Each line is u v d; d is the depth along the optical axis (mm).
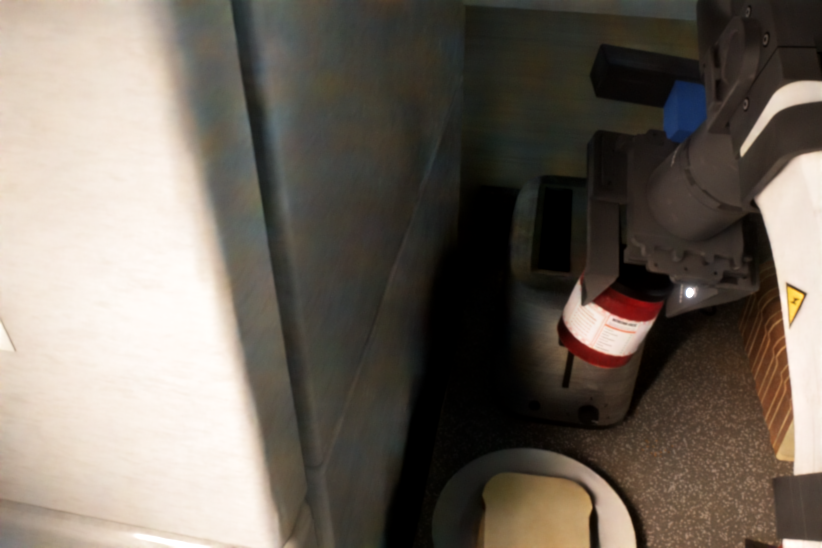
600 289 491
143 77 217
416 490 937
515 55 936
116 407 326
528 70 945
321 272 388
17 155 246
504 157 1031
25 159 246
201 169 240
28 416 345
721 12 389
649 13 585
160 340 291
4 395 338
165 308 279
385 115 499
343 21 374
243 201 272
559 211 901
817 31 284
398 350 668
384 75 482
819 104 267
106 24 209
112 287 277
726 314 982
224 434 322
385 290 581
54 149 241
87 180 246
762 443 807
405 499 838
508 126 1000
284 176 314
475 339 945
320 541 487
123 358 303
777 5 291
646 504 745
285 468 363
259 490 348
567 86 949
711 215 413
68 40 214
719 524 726
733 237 455
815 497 224
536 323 740
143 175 240
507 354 786
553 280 739
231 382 301
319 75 345
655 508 742
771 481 766
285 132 308
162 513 377
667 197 431
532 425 830
